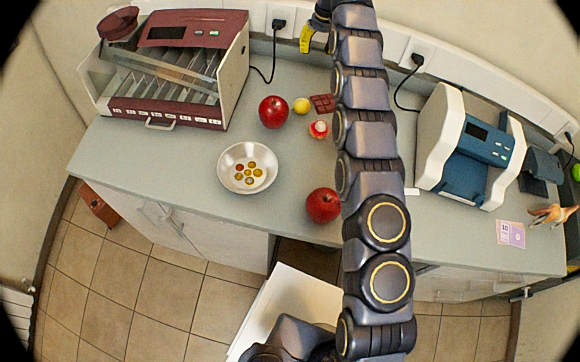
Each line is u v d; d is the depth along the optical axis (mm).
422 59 694
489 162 620
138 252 1411
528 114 741
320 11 453
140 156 676
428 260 634
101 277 1305
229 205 645
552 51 528
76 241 1367
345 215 299
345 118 291
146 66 655
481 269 646
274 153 717
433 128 658
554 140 835
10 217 914
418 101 866
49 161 1226
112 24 562
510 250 660
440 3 581
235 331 1297
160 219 873
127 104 664
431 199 706
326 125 773
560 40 477
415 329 236
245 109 772
